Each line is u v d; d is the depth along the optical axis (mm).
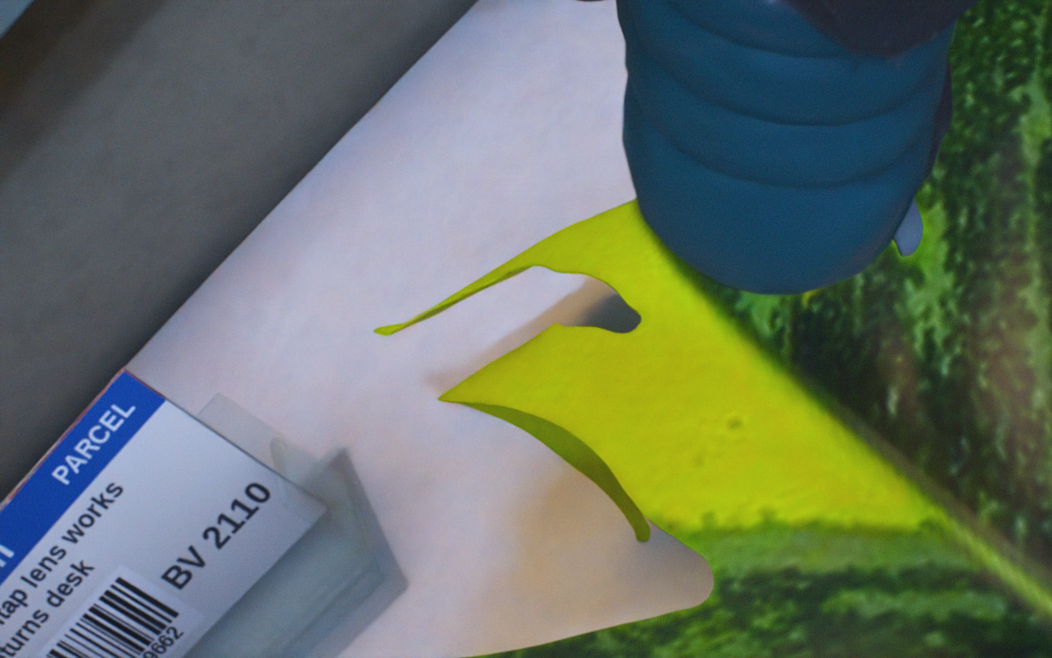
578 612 332
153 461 367
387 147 444
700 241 65
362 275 426
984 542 214
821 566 220
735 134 60
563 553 341
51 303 466
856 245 64
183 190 459
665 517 234
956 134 235
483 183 411
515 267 313
